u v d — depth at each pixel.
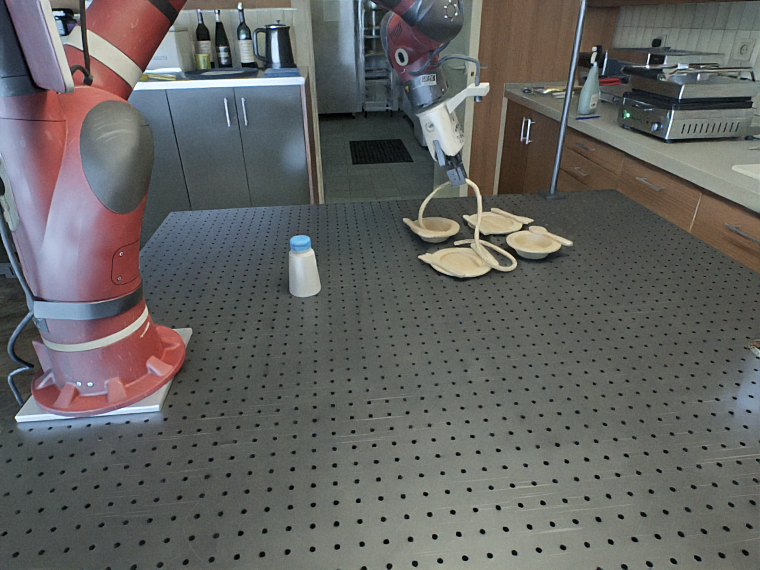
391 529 0.495
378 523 0.501
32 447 0.600
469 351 0.754
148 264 1.049
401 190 3.885
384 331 0.807
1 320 2.298
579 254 1.048
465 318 0.836
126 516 0.514
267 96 2.313
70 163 0.552
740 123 1.638
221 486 0.545
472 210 1.296
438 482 0.544
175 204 2.537
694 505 0.511
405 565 0.462
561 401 0.653
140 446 0.599
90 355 0.630
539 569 0.456
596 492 0.528
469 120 2.245
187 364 0.740
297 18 2.676
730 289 0.903
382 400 0.662
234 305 0.891
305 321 0.839
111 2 0.700
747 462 0.558
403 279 0.965
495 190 3.280
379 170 4.403
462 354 0.748
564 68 2.920
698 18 2.186
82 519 0.512
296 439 0.604
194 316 0.860
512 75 2.916
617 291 0.906
